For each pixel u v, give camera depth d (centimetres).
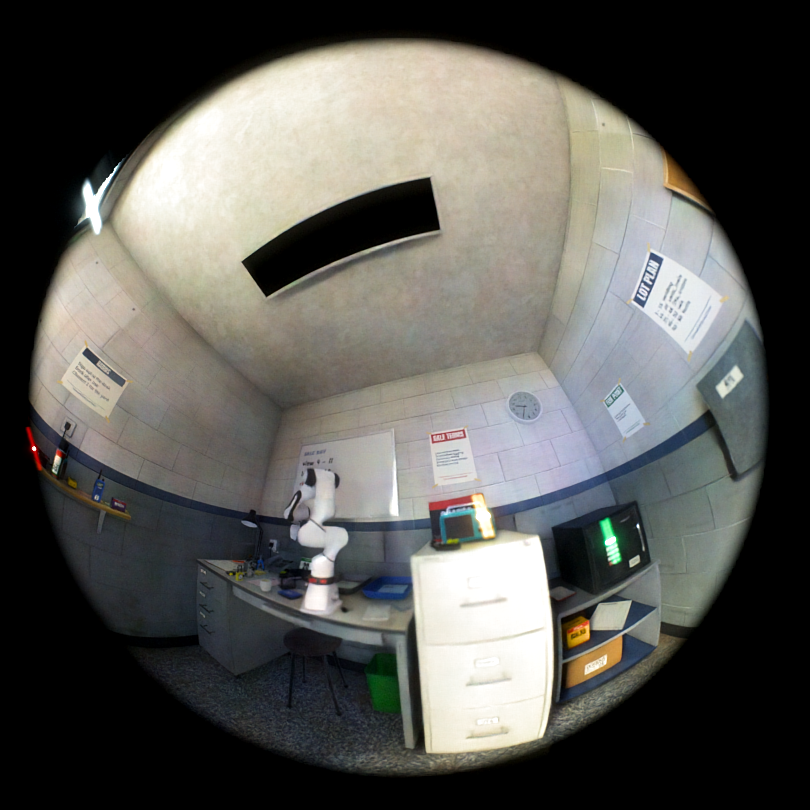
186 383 101.7
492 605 40.5
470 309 127.7
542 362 153.5
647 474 53.0
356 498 132.9
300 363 160.4
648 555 31.5
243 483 139.1
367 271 102.3
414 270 103.6
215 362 130.8
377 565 103.5
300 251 83.0
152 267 54.8
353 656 66.2
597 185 30.6
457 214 74.6
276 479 162.5
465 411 150.1
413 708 21.1
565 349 117.7
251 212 59.1
